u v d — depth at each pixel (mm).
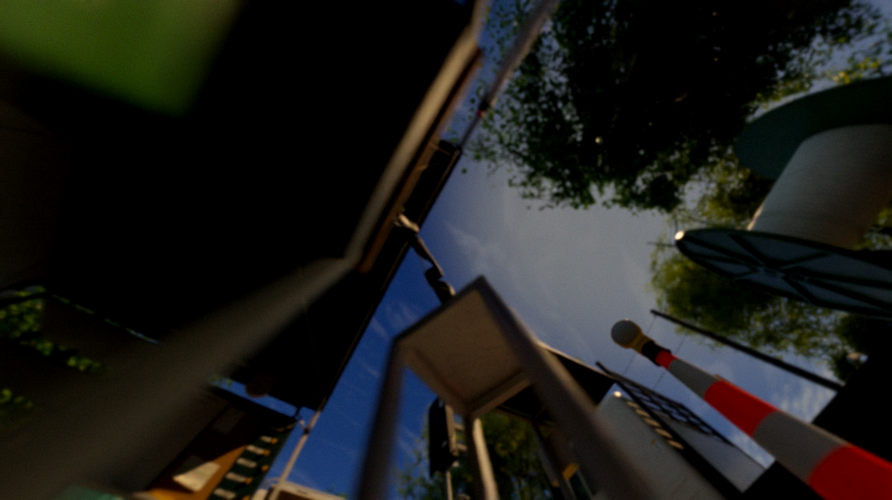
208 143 379
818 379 4627
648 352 921
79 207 1630
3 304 1122
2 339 1008
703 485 1751
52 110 341
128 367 117
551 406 220
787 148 2839
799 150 2625
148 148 370
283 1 344
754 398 594
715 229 2617
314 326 2390
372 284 2131
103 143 360
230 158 388
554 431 1303
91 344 1368
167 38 110
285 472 1491
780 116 2568
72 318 1320
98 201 1725
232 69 358
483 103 790
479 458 541
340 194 420
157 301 1992
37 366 1055
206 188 394
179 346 144
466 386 699
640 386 3221
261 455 1478
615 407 2766
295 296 268
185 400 139
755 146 3097
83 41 86
